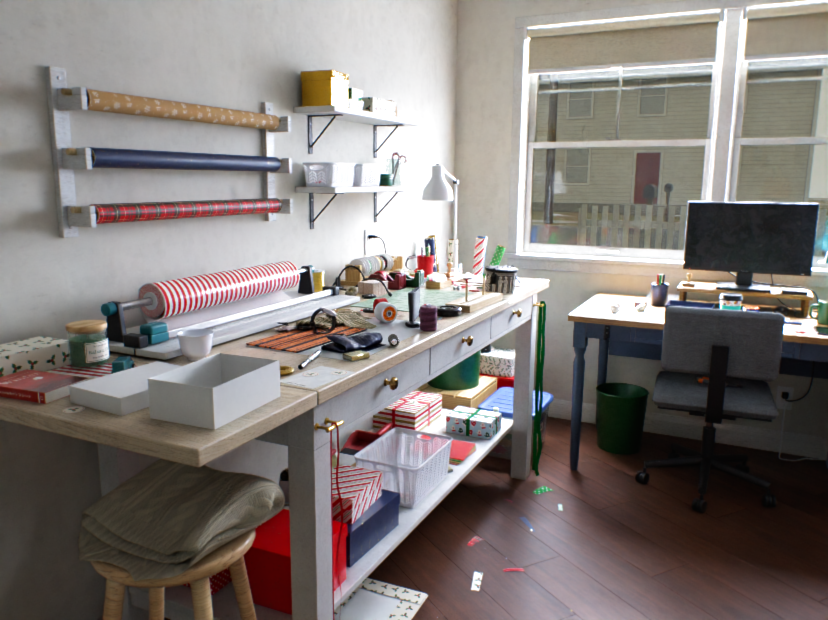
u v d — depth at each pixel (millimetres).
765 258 3187
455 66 3877
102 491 1840
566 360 3882
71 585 1861
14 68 1596
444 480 2528
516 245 3886
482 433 2937
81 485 1862
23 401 1350
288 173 2571
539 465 3285
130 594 1873
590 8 3530
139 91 1923
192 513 1373
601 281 3726
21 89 1616
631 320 2974
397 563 2438
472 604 2205
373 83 3076
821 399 3352
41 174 1680
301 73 2544
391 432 2610
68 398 1369
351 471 2156
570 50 3577
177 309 1867
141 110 1834
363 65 2986
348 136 2926
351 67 2900
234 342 1841
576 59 3571
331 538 1602
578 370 3135
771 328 2609
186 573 1270
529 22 3658
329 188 2546
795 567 2428
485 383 3635
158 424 1228
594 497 2956
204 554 1285
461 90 3900
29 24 1620
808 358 2718
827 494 2997
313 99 2546
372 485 2089
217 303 2015
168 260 2073
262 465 2582
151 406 1252
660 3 3369
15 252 1637
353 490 2024
